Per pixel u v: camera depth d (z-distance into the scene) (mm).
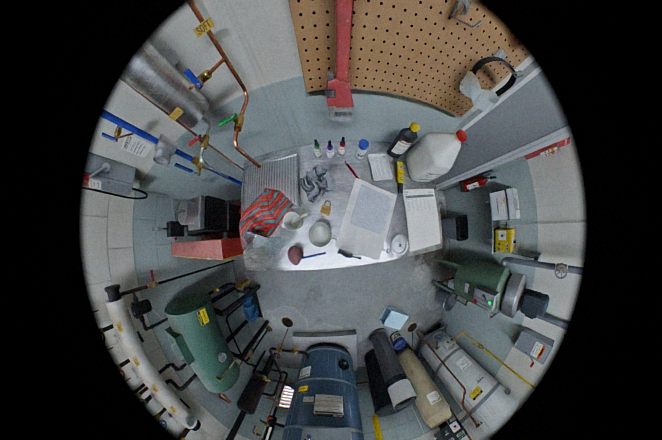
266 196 481
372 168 516
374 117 376
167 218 521
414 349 1335
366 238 507
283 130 405
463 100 175
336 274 1391
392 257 505
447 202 1404
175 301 412
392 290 1382
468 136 389
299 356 1245
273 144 476
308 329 1362
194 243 462
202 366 308
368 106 325
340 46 109
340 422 319
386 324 1227
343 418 354
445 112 271
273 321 1364
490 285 489
